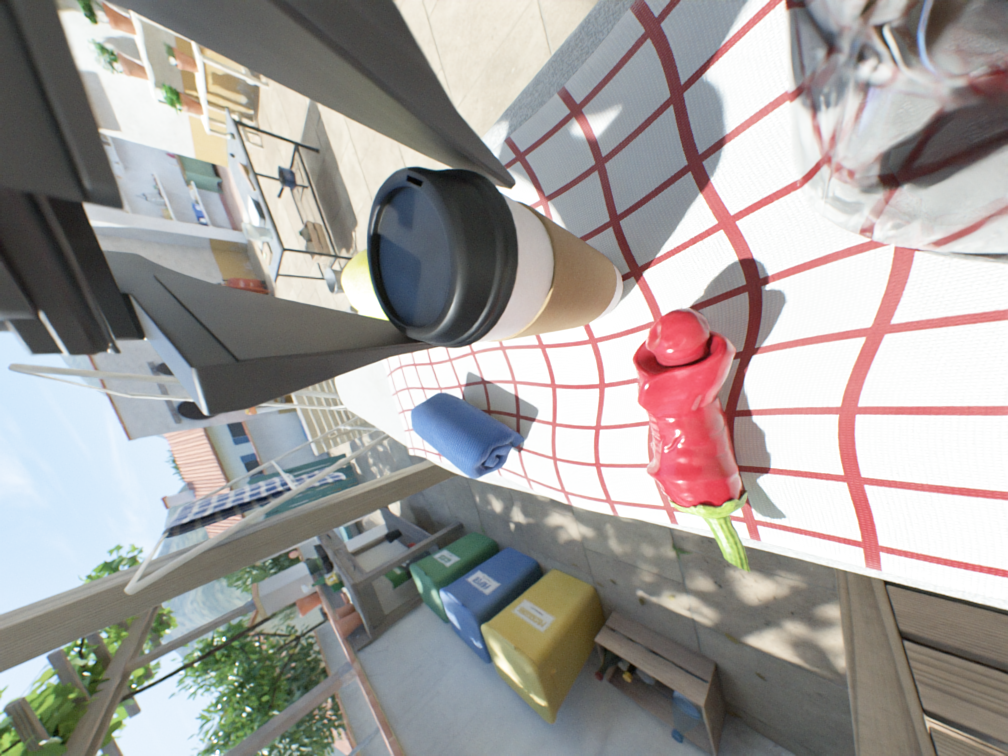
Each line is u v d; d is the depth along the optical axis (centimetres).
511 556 184.4
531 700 118.2
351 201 203.8
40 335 5.0
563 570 162.7
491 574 169.8
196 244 476.4
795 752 102.2
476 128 116.0
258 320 8.8
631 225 13.5
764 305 11.2
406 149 148.3
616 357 15.9
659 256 13.1
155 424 431.1
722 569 100.7
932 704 32.8
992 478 8.8
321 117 197.8
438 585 170.0
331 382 184.5
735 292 11.6
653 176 12.3
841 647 83.7
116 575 63.8
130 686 228.7
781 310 10.9
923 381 9.1
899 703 33.3
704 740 107.7
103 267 7.5
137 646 227.7
